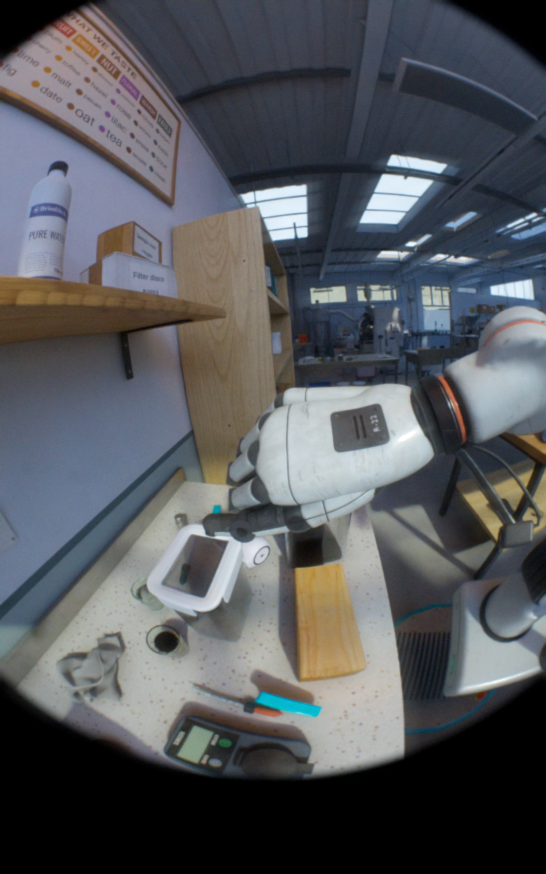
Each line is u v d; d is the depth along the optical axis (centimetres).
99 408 43.1
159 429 65.5
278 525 15.7
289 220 469.8
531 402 8.6
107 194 39.1
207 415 82.5
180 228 71.2
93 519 34.0
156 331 67.3
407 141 153.7
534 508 6.4
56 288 13.1
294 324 979.2
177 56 48.6
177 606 16.1
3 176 10.6
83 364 39.3
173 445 72.0
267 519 16.1
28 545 16.6
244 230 68.2
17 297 9.4
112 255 27.9
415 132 132.9
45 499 24.2
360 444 14.5
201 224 69.9
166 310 30.8
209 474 87.7
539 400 8.2
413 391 15.6
